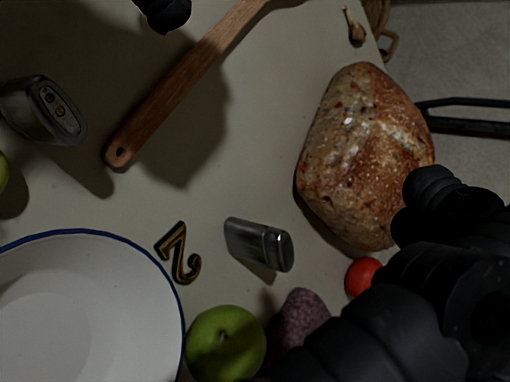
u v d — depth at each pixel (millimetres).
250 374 308
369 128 388
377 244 461
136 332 277
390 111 397
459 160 758
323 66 440
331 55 449
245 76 354
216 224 353
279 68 386
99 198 268
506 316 51
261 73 368
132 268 253
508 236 56
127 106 273
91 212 265
